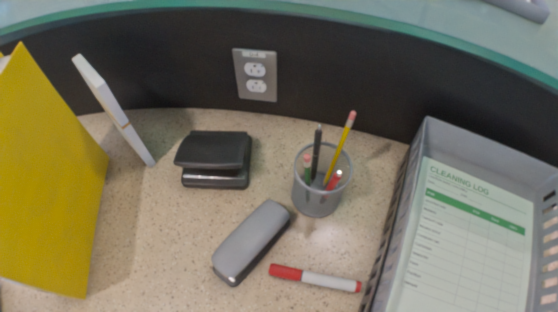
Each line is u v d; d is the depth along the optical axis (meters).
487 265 0.359
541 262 0.342
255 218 0.423
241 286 0.422
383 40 0.384
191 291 0.417
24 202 0.301
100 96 0.369
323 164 0.486
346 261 0.439
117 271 0.429
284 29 0.411
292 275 0.414
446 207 0.406
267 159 0.533
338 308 0.403
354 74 0.451
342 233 0.462
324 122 0.570
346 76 0.459
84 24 0.410
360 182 0.508
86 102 0.564
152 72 0.511
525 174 0.407
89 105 0.573
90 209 0.456
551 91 0.325
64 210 0.384
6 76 0.273
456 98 0.416
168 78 0.525
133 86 0.541
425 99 0.443
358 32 0.386
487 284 0.345
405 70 0.413
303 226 0.469
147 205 0.488
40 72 0.337
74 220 0.406
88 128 0.576
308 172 0.365
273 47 0.443
